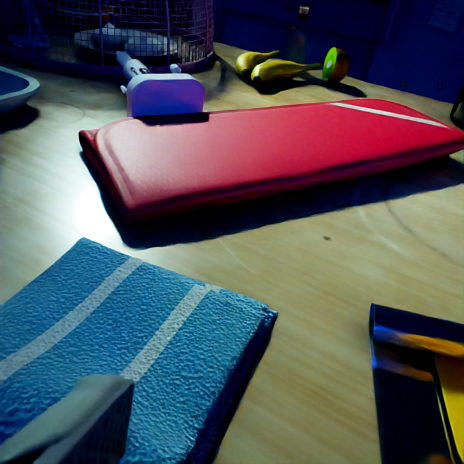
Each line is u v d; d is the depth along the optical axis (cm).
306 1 188.9
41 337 22.2
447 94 164.9
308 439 20.5
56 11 76.1
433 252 34.8
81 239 29.5
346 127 46.5
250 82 67.5
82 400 8.7
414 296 30.0
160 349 22.9
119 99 54.2
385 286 30.5
